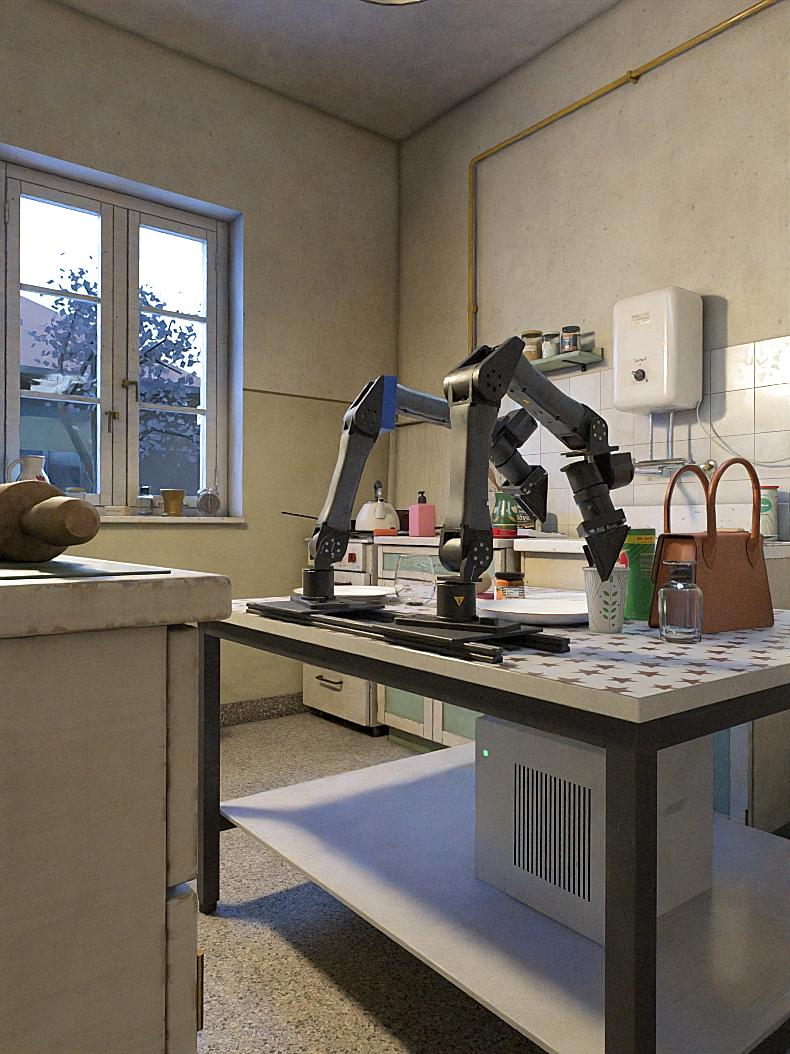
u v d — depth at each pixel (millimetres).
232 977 1471
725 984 1075
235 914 1709
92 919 390
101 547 2969
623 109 2834
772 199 2396
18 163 2900
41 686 374
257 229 3394
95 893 391
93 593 378
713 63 2553
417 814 1704
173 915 421
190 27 3001
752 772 1925
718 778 1982
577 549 2314
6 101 2752
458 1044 1284
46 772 375
